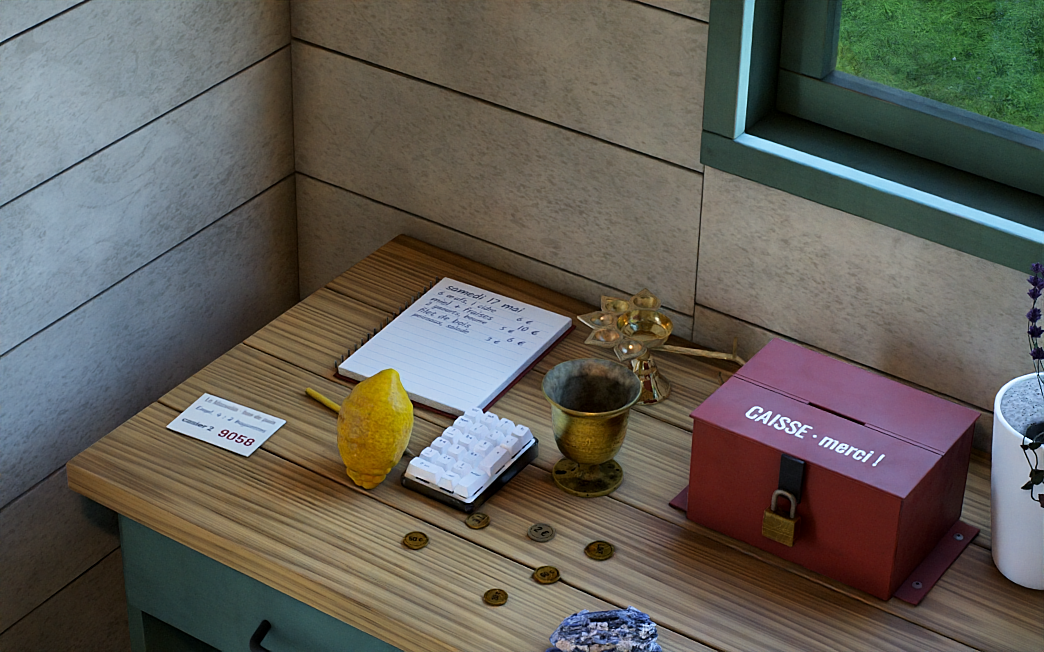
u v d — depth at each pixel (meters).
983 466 2.330
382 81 2.612
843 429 2.163
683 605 2.140
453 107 2.568
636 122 2.429
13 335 2.429
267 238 2.763
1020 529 2.118
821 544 2.161
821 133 2.367
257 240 2.747
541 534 2.220
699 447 2.195
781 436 2.152
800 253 2.381
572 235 2.551
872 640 2.101
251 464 2.312
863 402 2.201
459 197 2.624
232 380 2.436
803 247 2.375
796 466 2.126
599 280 2.558
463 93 2.558
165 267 2.613
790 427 2.165
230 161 2.650
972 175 2.299
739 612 2.132
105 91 2.425
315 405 2.400
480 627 2.109
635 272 2.523
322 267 2.809
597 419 2.220
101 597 2.715
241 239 2.719
